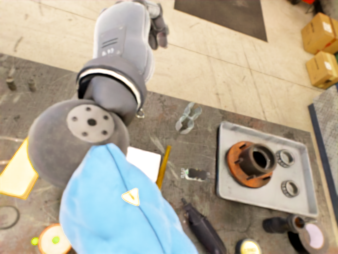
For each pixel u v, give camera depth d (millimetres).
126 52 230
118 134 171
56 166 152
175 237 151
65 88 819
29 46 1828
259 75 2573
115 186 149
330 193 2133
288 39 3093
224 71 2420
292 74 2778
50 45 1893
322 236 831
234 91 2338
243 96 2347
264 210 860
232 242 770
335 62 2771
